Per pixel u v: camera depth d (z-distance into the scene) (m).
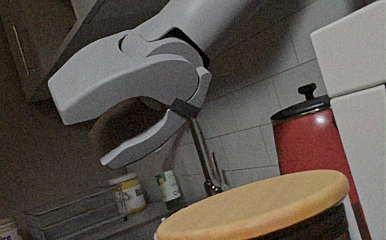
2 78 1.966
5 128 1.945
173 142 1.613
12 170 1.935
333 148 0.529
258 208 0.220
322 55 0.296
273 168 1.154
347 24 0.273
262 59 1.080
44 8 1.562
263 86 1.103
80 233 1.690
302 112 0.548
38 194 1.967
